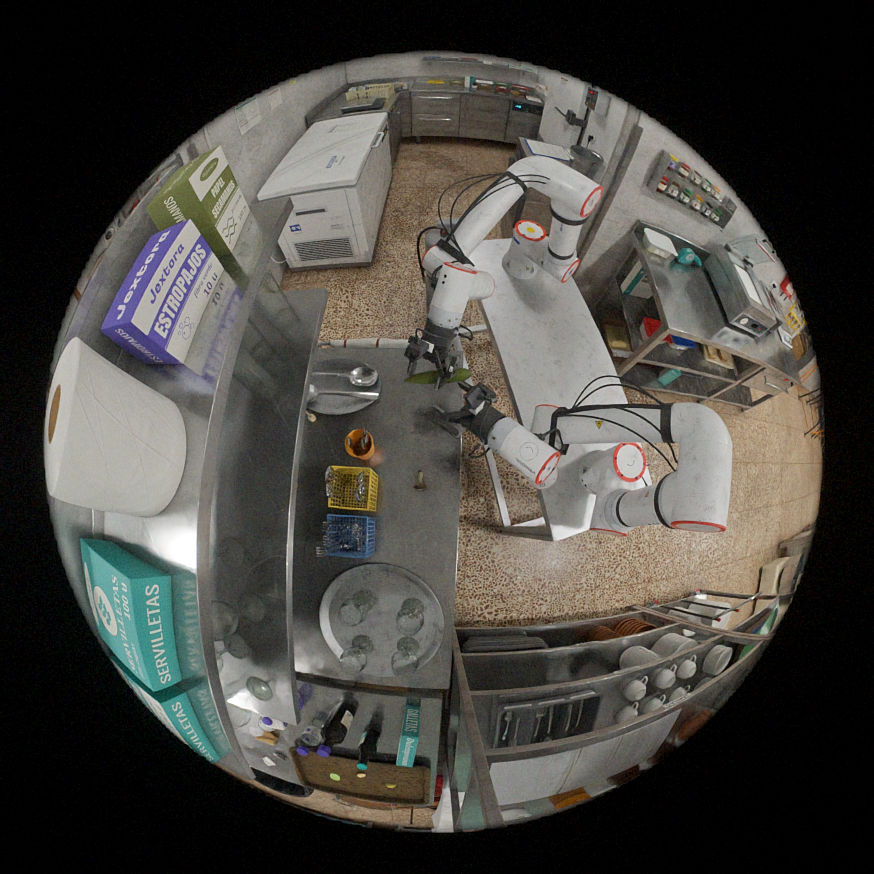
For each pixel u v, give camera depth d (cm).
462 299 72.6
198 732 23.5
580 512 102.9
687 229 118.8
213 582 59.1
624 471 84.5
